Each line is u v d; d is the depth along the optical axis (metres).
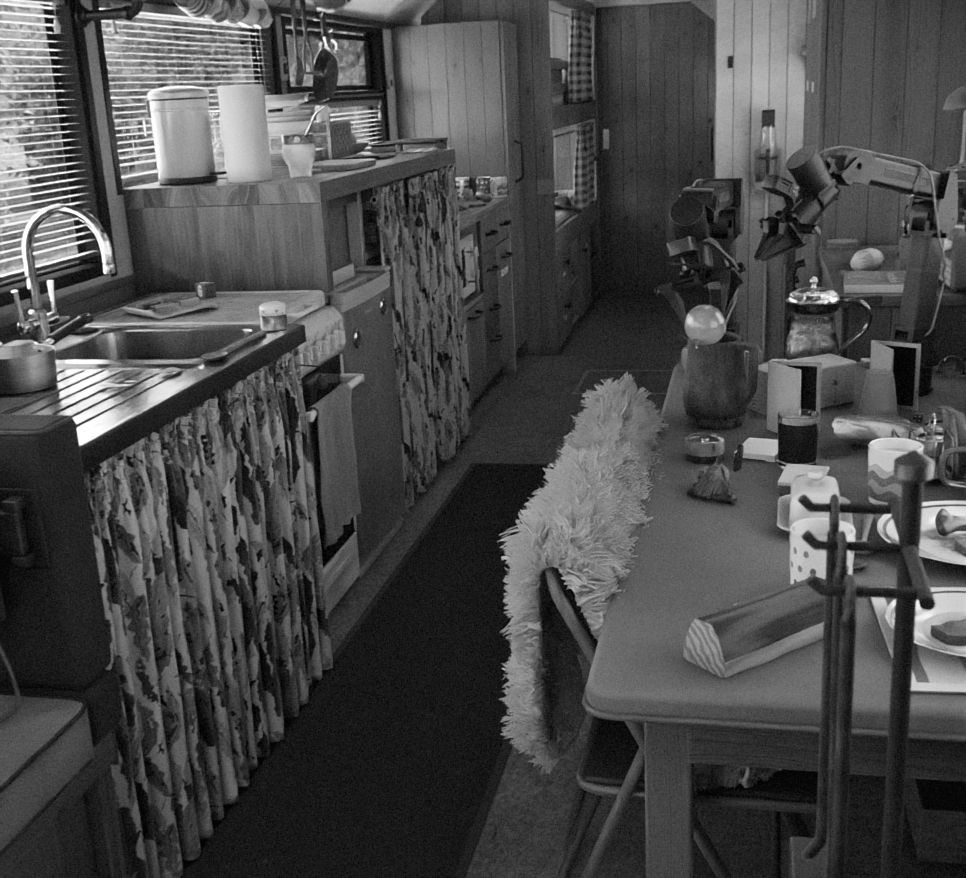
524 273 6.475
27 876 1.793
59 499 1.752
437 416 4.674
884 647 1.445
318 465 3.102
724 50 5.821
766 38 5.766
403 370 4.104
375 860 2.329
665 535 1.836
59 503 1.752
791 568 1.581
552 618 1.810
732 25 5.781
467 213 5.234
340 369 3.409
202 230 3.416
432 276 4.511
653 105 8.038
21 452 1.723
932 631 1.438
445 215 4.670
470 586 3.591
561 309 6.696
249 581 2.584
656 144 8.107
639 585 1.659
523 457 4.833
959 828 2.216
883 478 1.883
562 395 5.767
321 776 2.627
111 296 3.384
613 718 1.377
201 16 3.516
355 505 3.320
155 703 2.177
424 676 3.053
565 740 1.872
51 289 2.823
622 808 1.724
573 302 7.527
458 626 3.327
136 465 2.114
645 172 8.176
